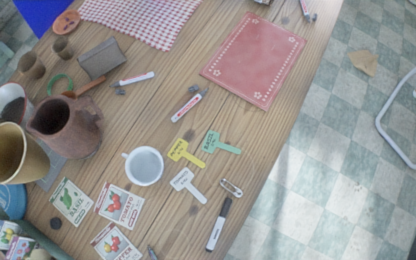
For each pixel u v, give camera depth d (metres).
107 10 0.783
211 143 0.628
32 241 0.510
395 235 1.194
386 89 1.480
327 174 1.329
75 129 0.498
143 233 0.569
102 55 0.630
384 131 1.391
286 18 0.747
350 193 1.290
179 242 0.561
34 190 0.606
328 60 1.553
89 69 0.642
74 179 0.613
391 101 1.419
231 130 0.639
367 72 1.499
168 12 0.765
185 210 0.584
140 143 0.637
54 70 0.719
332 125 1.415
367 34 1.623
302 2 0.754
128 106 0.669
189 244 0.559
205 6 0.770
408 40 1.613
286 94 0.665
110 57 0.655
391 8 1.721
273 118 0.646
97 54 0.616
